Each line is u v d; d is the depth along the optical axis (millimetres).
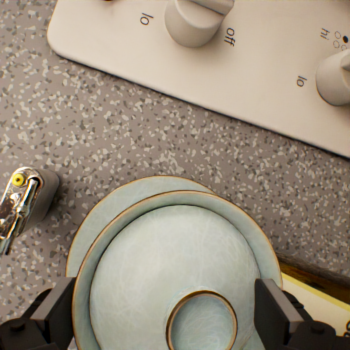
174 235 131
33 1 193
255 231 144
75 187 196
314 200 233
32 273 189
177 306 109
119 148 202
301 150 232
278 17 224
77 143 197
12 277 186
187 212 140
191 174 213
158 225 134
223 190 218
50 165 193
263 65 220
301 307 119
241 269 136
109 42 197
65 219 194
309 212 232
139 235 132
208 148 216
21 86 190
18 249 188
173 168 210
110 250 134
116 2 198
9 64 189
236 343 134
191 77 208
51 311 107
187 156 212
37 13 193
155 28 204
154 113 208
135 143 205
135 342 123
